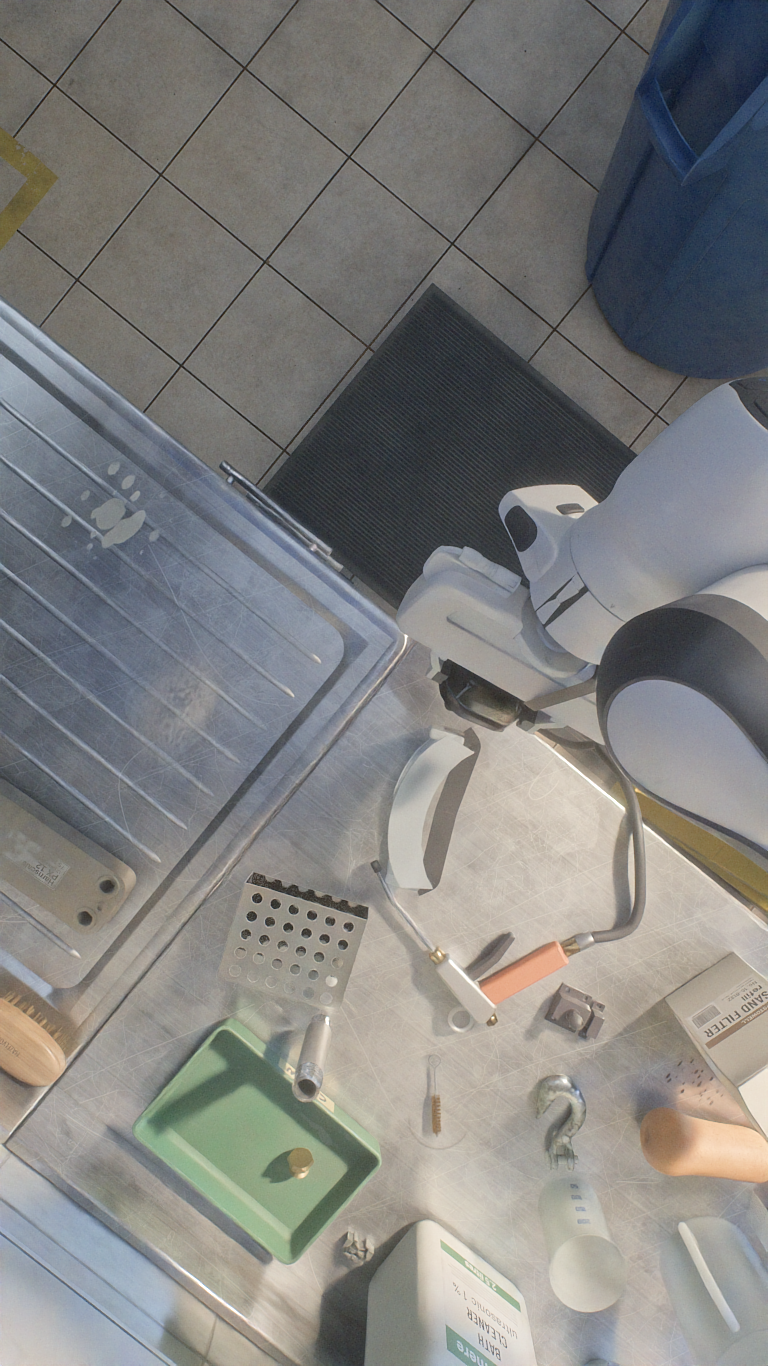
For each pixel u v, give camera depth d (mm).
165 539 737
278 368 1598
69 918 716
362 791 740
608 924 746
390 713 738
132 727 742
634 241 1329
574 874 744
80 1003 744
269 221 1589
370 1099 748
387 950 744
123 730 743
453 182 1591
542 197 1593
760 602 311
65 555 738
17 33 1575
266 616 740
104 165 1583
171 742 744
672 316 1397
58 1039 745
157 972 743
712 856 1060
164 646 739
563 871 744
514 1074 749
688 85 1018
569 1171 733
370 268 1594
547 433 1604
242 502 730
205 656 742
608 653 333
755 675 278
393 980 745
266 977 705
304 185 1588
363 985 745
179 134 1583
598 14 1584
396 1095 749
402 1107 749
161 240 1588
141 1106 747
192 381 1597
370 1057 747
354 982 745
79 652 741
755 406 319
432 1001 746
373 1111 749
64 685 742
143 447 730
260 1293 704
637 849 725
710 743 287
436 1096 743
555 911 745
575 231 1596
